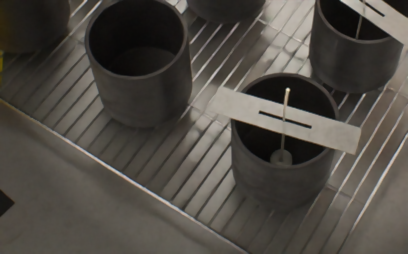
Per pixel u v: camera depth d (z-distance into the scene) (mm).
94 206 642
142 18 664
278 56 731
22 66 716
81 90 704
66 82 708
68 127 682
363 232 637
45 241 624
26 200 643
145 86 607
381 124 694
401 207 650
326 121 580
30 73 712
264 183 586
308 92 613
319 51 667
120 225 634
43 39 695
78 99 678
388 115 699
